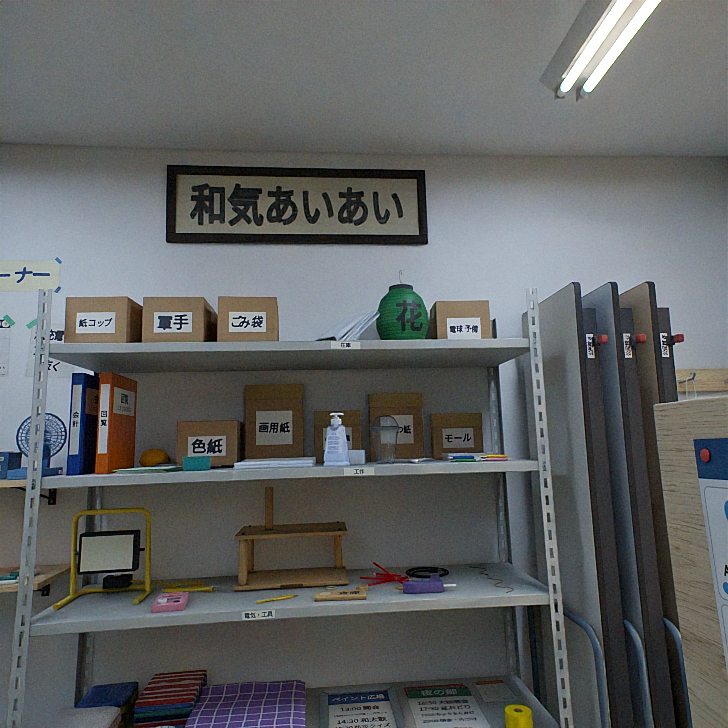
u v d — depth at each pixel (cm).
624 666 157.8
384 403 206.1
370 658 198.3
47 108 194.0
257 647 195.7
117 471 160.5
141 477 158.1
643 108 203.4
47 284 208.1
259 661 195.1
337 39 164.0
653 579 162.1
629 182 235.1
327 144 219.4
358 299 217.6
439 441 205.9
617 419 168.4
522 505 211.0
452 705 178.1
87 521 194.0
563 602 179.9
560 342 180.1
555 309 183.8
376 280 219.4
